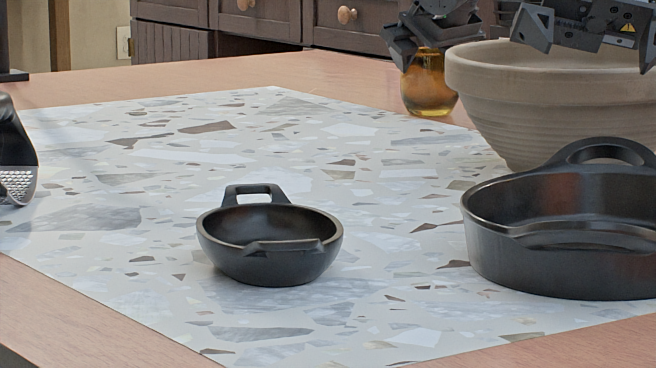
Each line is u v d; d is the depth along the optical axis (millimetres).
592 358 1140
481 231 1333
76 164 1854
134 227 1542
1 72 2538
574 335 1194
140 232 1522
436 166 1829
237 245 1316
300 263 1310
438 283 1336
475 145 1956
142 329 1216
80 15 6403
